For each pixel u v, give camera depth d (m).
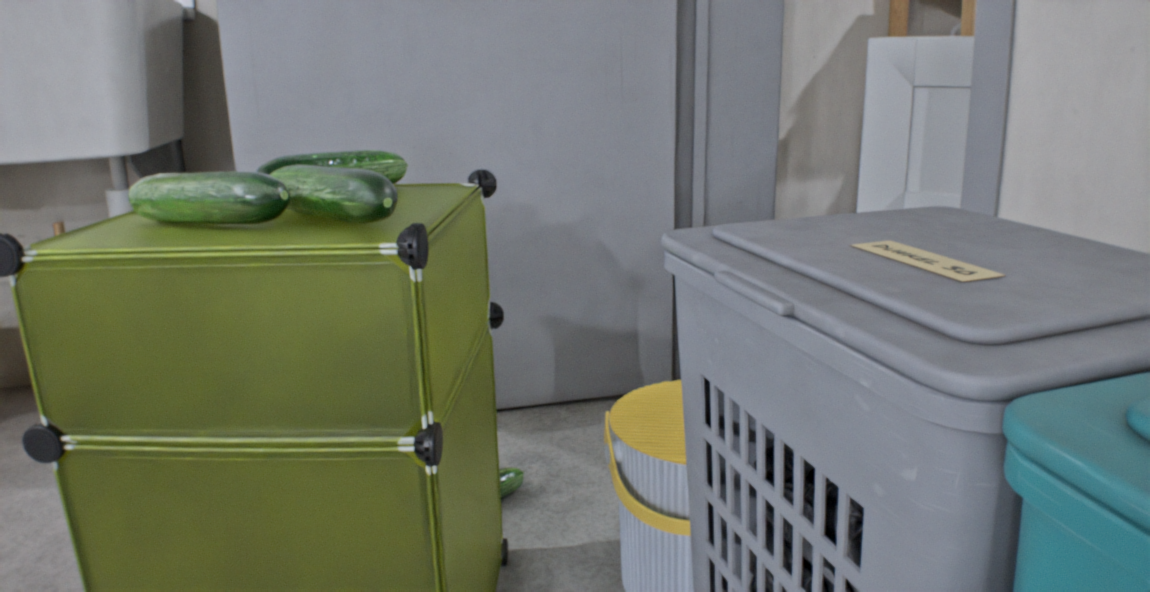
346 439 0.680
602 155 1.548
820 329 0.443
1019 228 0.614
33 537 1.203
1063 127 0.690
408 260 0.619
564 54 1.479
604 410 1.645
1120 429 0.288
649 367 1.696
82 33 1.228
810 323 0.451
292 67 1.373
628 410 1.058
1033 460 0.291
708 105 1.635
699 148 1.640
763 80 1.654
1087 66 0.657
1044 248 0.545
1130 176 0.627
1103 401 0.313
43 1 1.198
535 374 1.636
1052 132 0.704
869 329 0.410
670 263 0.643
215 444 0.688
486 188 0.979
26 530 1.223
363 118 1.423
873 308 0.446
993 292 0.441
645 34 1.506
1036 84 0.716
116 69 1.265
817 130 2.242
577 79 1.497
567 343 1.635
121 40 1.258
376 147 1.442
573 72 1.492
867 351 0.402
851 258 0.527
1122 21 0.619
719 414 0.726
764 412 0.539
